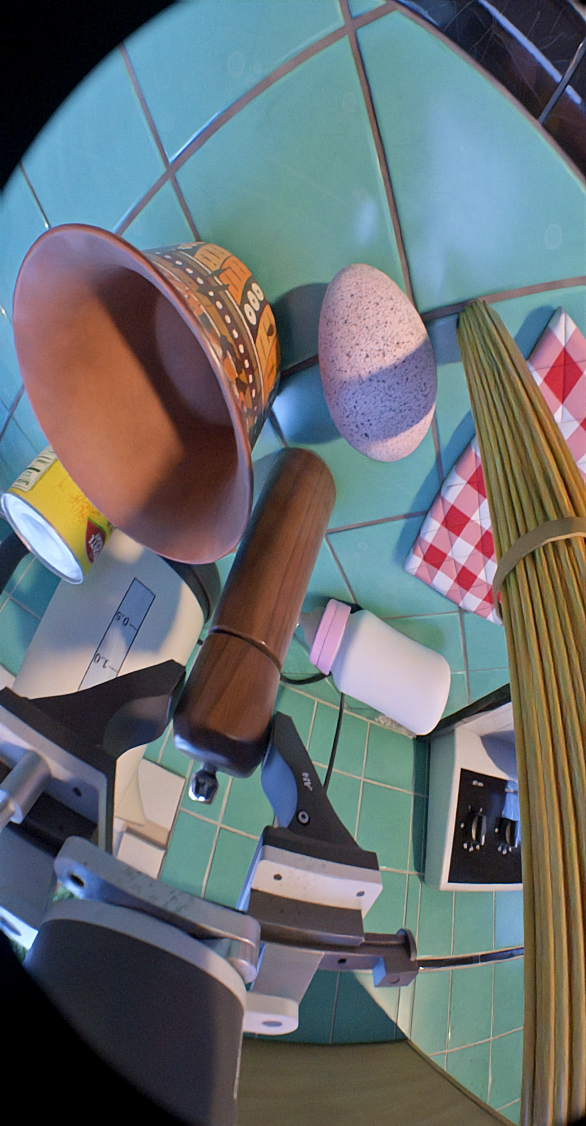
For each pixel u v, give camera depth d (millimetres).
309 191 117
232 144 104
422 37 75
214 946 52
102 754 66
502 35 68
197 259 104
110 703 90
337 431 201
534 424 66
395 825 481
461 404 176
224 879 334
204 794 112
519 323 141
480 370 97
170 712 119
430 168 107
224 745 113
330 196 118
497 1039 357
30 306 74
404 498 227
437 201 115
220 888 326
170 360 167
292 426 202
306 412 194
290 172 112
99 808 61
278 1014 54
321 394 185
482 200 111
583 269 118
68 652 184
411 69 83
